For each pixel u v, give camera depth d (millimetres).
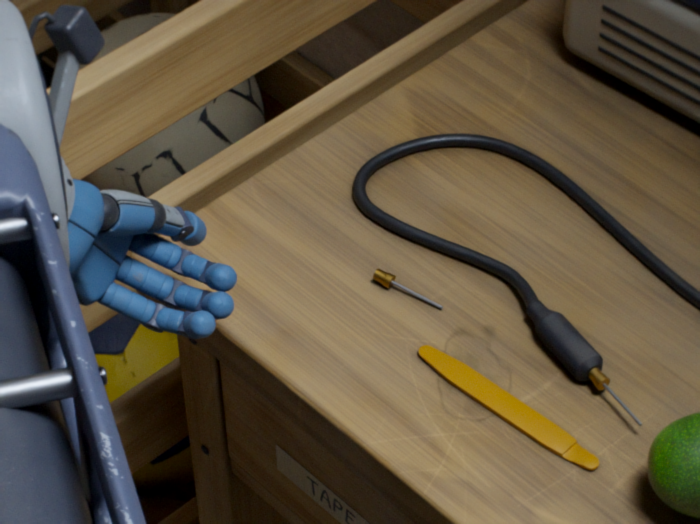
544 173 1223
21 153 597
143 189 1905
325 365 1129
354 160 1241
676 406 1104
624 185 1221
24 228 581
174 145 1879
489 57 1303
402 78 1355
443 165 1236
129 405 1355
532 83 1285
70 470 533
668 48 1217
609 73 1290
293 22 1237
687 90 1226
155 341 1797
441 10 1700
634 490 1066
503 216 1205
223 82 1221
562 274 1173
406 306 1158
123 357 1787
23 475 514
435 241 1182
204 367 1248
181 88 1197
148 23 1915
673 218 1202
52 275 556
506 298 1161
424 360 1128
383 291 1166
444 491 1068
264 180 1230
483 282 1169
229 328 1149
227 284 1087
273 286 1170
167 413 1382
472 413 1104
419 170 1233
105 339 1794
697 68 1209
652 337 1138
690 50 1204
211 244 1194
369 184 1226
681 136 1250
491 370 1124
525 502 1062
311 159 1242
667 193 1216
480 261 1171
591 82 1285
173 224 1091
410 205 1213
